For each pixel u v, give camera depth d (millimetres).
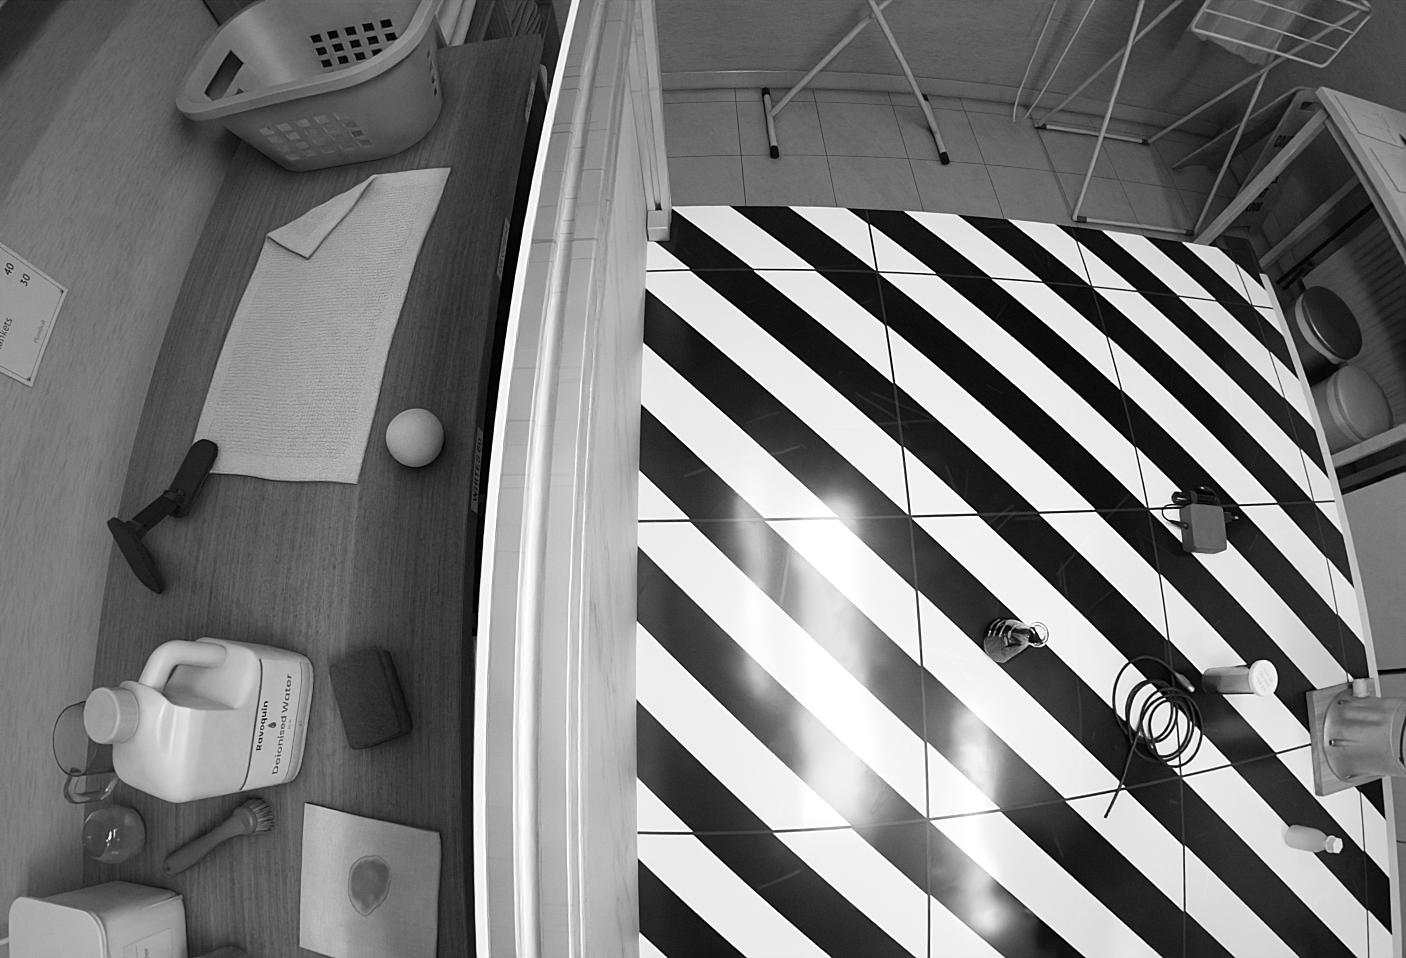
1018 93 1930
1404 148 1077
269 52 773
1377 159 1051
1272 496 874
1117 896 691
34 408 545
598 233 342
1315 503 870
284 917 517
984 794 746
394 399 706
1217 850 702
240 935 506
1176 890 687
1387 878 659
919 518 866
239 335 734
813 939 691
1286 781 726
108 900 444
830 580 839
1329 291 1404
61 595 576
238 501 665
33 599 534
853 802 748
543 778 251
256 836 544
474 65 903
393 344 729
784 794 752
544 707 261
